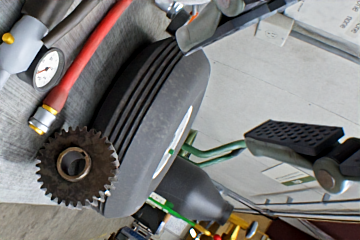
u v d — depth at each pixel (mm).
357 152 75
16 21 288
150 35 607
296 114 1019
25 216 2812
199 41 117
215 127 1803
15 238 2870
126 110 474
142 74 491
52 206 3267
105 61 486
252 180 2455
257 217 6775
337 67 660
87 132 423
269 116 1191
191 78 489
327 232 2942
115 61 518
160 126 460
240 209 5008
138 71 493
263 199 2934
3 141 357
